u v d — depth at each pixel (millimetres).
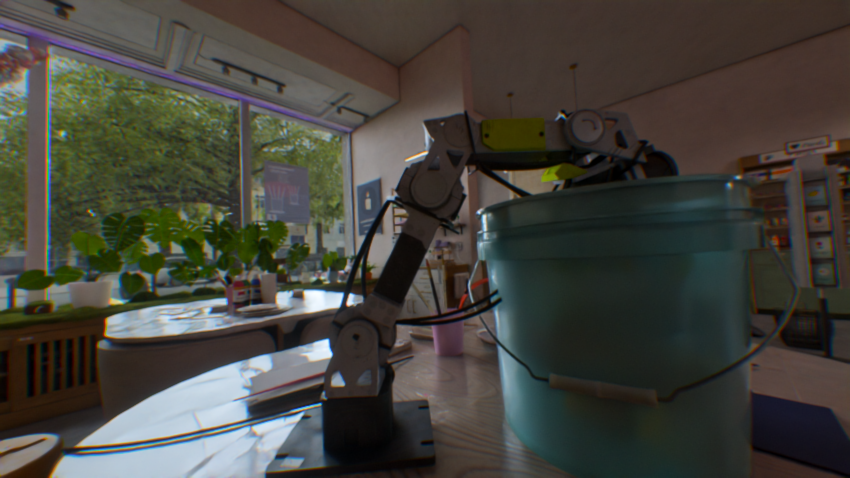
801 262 2311
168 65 3042
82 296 2327
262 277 1510
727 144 4307
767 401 407
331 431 333
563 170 354
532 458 320
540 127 355
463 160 347
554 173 360
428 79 3639
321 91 3690
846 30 3600
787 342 2761
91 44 2734
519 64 4062
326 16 3111
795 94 3873
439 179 345
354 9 3040
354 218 4795
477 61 3957
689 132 4594
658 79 4591
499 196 6896
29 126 2518
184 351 990
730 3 3187
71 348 2250
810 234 2280
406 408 419
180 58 2967
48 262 2573
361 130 4650
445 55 3449
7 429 1849
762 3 3207
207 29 2636
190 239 2943
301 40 3045
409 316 3252
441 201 346
